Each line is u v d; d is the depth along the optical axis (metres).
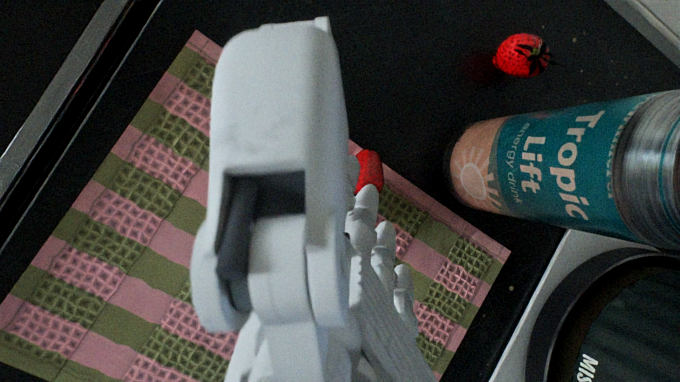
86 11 0.226
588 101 0.332
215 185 0.050
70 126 0.252
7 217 0.242
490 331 0.323
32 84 0.222
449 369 0.316
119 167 0.246
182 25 0.252
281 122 0.052
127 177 0.248
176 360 0.262
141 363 0.257
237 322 0.051
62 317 0.244
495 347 0.326
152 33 0.249
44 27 0.222
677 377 0.240
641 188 0.152
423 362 0.100
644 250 0.329
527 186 0.208
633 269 0.318
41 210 0.240
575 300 0.304
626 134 0.158
